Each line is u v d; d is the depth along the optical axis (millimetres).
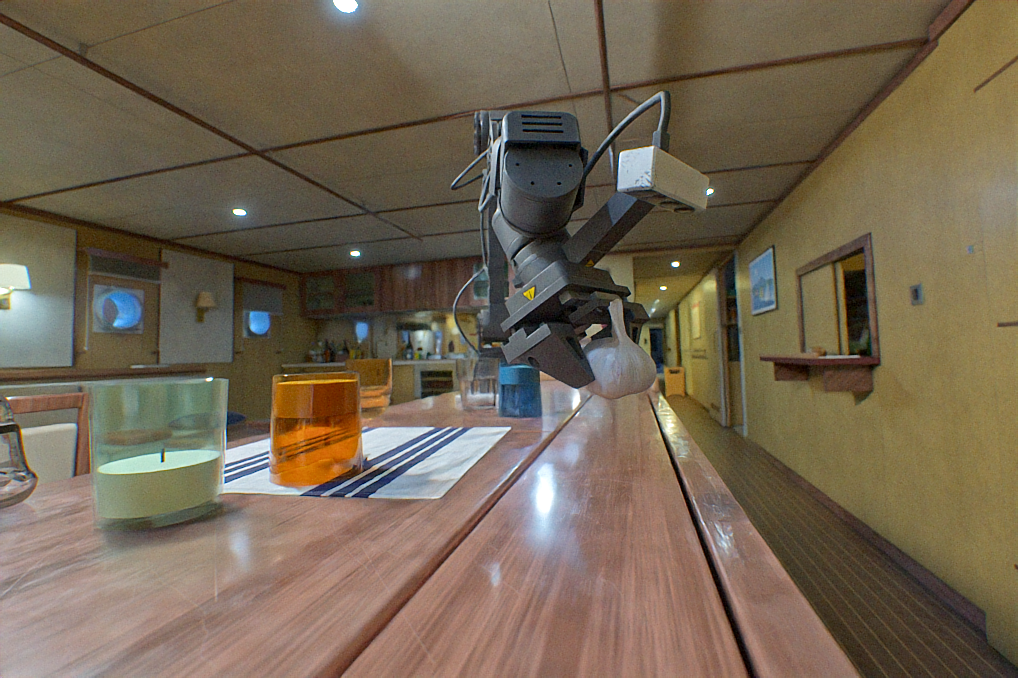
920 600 1593
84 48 1433
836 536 2173
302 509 285
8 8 1265
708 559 226
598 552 212
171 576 197
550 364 316
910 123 1676
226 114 1897
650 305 10464
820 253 2544
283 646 147
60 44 1368
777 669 130
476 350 946
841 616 1521
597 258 350
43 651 144
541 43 1528
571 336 318
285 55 1542
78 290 3146
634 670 132
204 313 4106
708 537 227
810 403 2783
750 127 2148
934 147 1551
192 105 1818
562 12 1388
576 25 1446
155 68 1575
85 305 3186
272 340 4908
